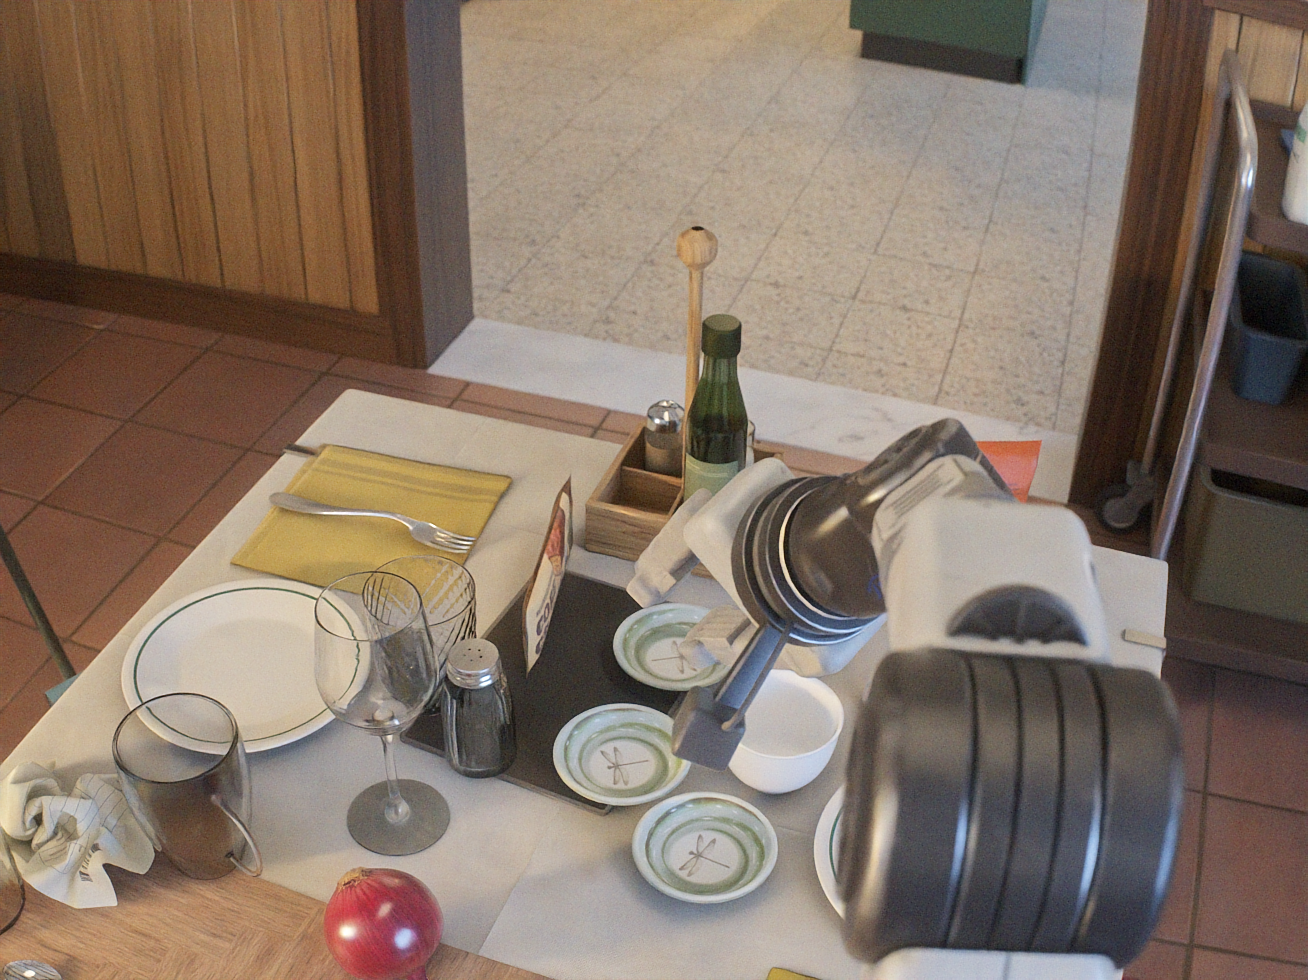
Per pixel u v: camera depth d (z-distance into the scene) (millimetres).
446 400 2825
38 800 890
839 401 2805
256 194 2833
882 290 3198
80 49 2787
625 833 955
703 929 885
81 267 3118
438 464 1318
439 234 2829
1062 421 2748
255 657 1092
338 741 1027
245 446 2700
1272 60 1937
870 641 1112
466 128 4036
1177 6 1947
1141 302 2248
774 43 4710
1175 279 2212
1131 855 263
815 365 2923
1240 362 1871
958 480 411
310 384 2884
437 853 940
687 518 624
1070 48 4828
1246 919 1718
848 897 293
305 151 2731
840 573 523
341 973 854
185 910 891
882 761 277
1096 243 3435
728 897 879
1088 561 338
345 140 2682
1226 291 1642
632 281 3230
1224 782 1934
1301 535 1899
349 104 2633
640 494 1241
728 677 566
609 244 3388
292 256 2888
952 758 273
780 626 565
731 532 578
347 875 836
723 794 952
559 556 1130
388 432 1362
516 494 1278
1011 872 266
